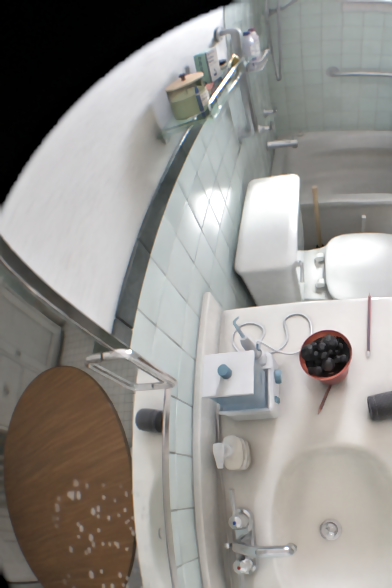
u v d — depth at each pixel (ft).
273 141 4.531
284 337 2.690
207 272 2.518
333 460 2.734
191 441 2.117
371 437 2.505
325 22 2.817
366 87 4.473
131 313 1.407
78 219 0.888
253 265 3.085
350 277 4.310
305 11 2.451
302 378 2.604
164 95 1.236
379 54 3.682
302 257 4.176
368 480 2.768
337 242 4.478
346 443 2.491
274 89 4.265
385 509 2.681
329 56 3.669
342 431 2.507
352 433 2.507
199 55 1.195
